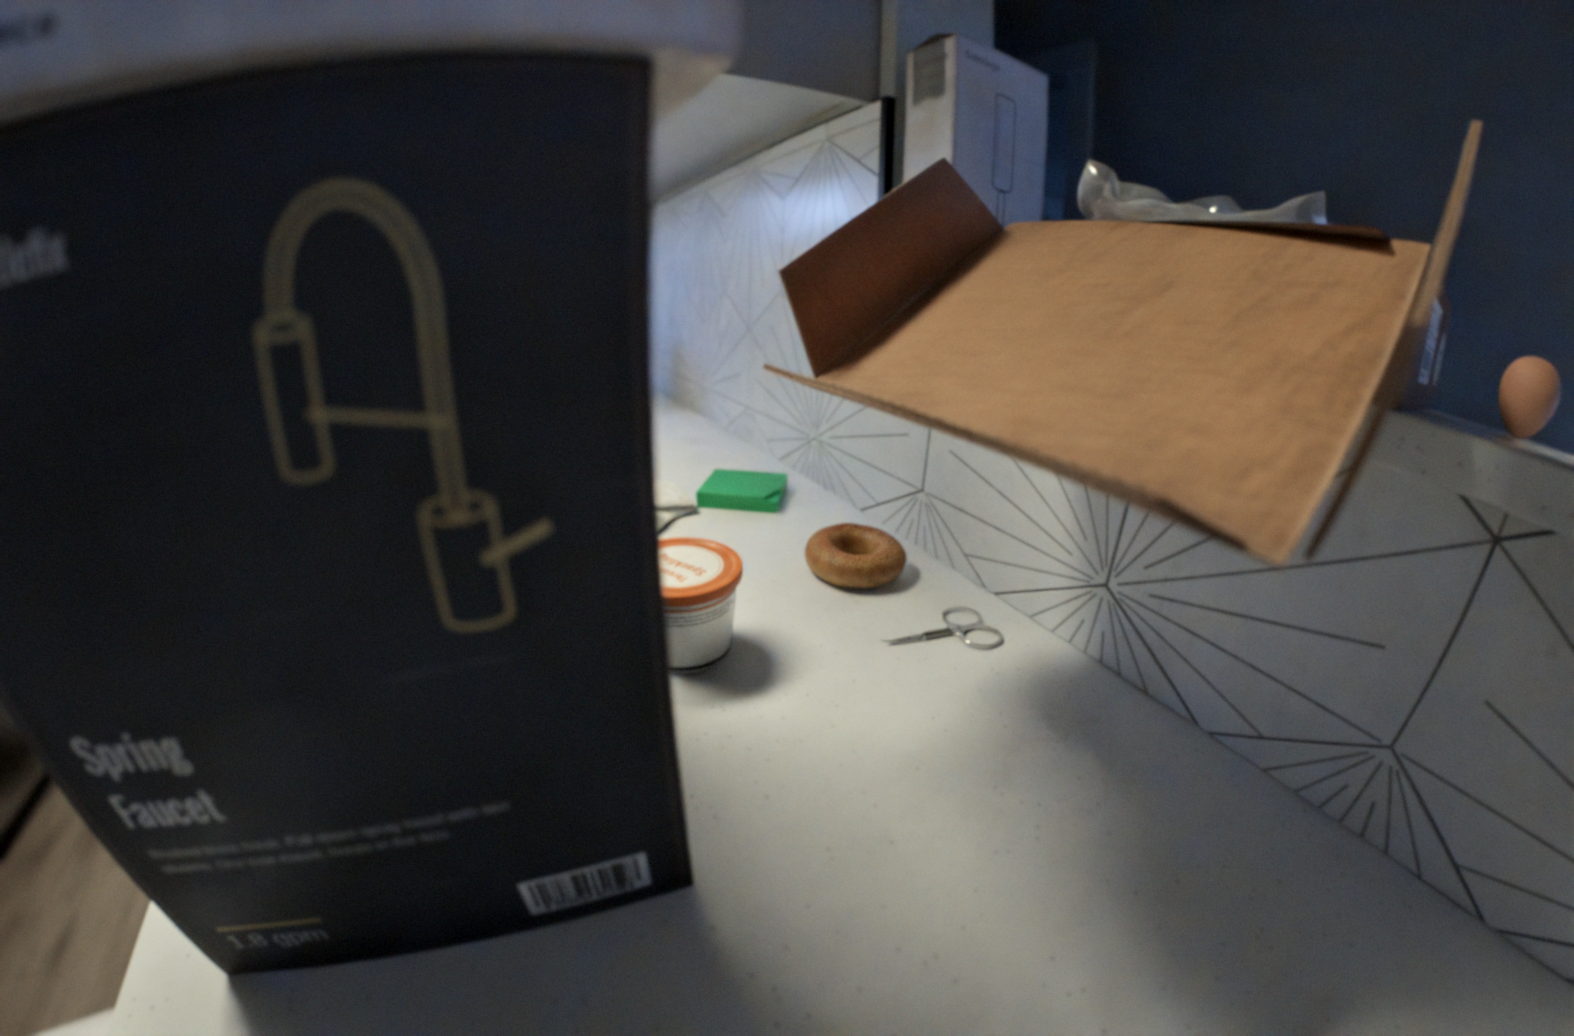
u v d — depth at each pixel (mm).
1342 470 245
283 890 158
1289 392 169
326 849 161
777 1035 185
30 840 728
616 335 151
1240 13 924
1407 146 708
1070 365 252
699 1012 193
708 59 128
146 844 126
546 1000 190
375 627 147
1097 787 308
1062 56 1439
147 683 116
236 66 79
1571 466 124
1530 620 150
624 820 217
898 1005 196
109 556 102
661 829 228
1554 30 358
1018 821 290
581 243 137
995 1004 192
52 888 657
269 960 164
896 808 304
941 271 399
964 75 458
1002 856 268
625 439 163
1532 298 564
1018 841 277
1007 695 397
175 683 121
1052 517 460
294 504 126
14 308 71
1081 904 235
